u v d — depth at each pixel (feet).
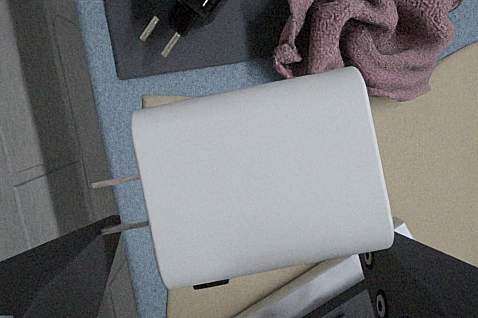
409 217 1.177
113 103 1.105
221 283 0.364
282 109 0.313
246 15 1.073
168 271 0.317
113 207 2.397
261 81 1.110
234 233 0.315
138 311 1.200
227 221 0.315
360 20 0.981
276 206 0.314
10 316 0.225
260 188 0.314
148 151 0.316
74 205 1.830
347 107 0.312
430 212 1.177
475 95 1.133
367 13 0.948
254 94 0.319
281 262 0.320
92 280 0.348
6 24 1.477
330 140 0.312
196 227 0.315
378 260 0.354
